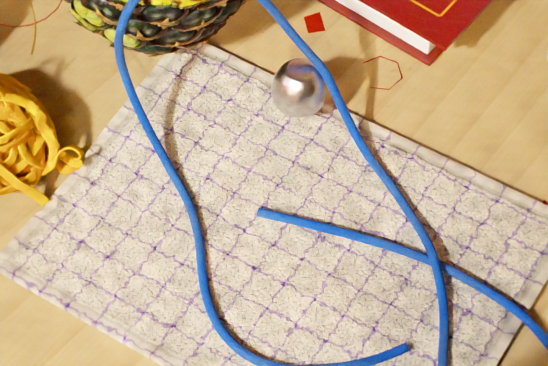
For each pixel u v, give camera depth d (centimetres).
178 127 81.4
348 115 79.9
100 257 76.6
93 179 79.4
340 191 78.9
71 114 82.5
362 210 78.2
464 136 81.6
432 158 80.2
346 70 84.3
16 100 78.3
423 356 73.2
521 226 77.7
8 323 74.8
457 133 81.7
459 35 82.9
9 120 77.9
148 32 78.0
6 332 74.5
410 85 83.7
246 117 81.8
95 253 76.7
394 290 75.4
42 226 77.6
